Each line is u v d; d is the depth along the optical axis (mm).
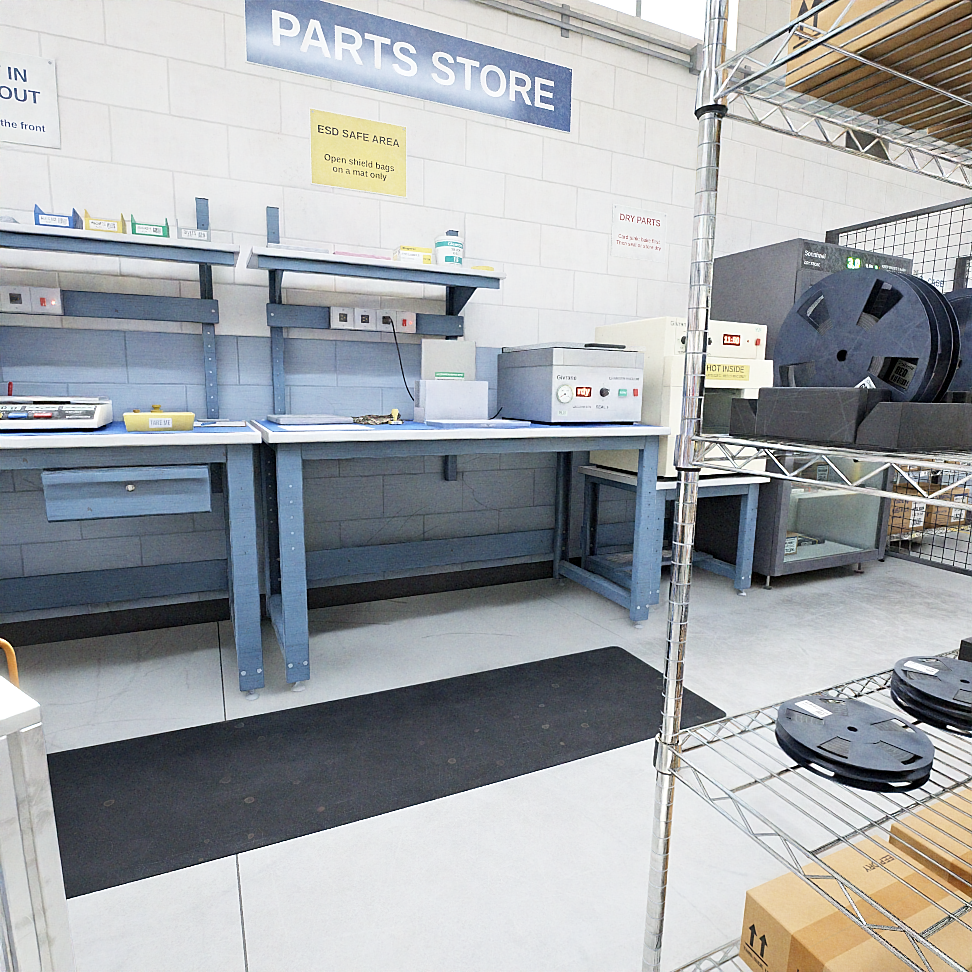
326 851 1345
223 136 2387
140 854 1307
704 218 687
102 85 2197
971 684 873
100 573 2357
